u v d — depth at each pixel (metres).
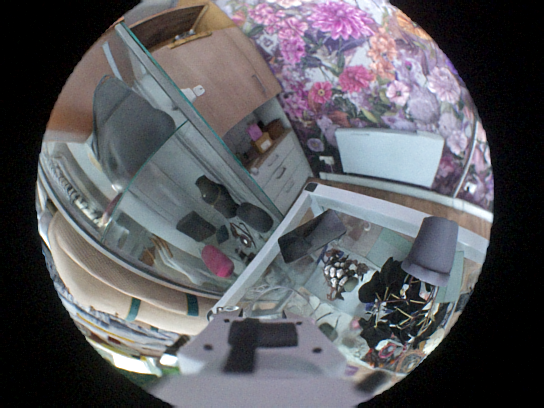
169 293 0.267
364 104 0.614
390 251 0.166
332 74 0.581
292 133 1.255
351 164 1.010
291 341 0.054
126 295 0.173
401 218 0.183
